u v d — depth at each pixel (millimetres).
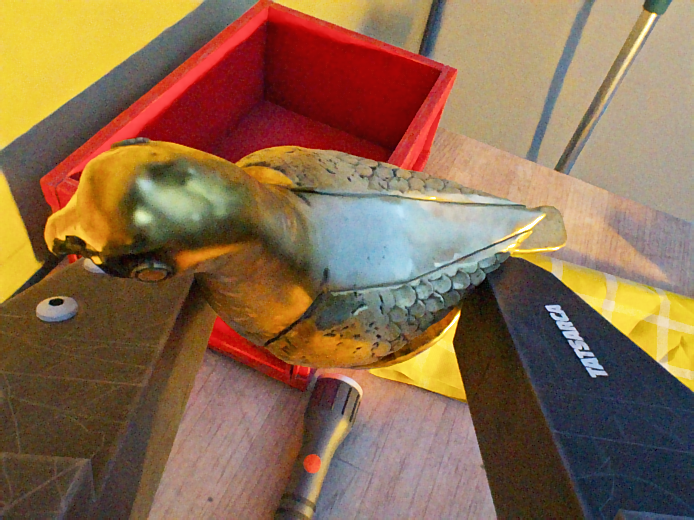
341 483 400
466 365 127
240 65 549
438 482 410
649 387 95
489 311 115
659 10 906
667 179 1702
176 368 98
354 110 596
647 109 1600
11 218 423
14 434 70
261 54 583
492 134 1868
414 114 571
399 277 110
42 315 89
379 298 107
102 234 59
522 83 1714
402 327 113
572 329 106
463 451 428
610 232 604
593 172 1794
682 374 494
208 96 515
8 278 445
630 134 1666
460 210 119
